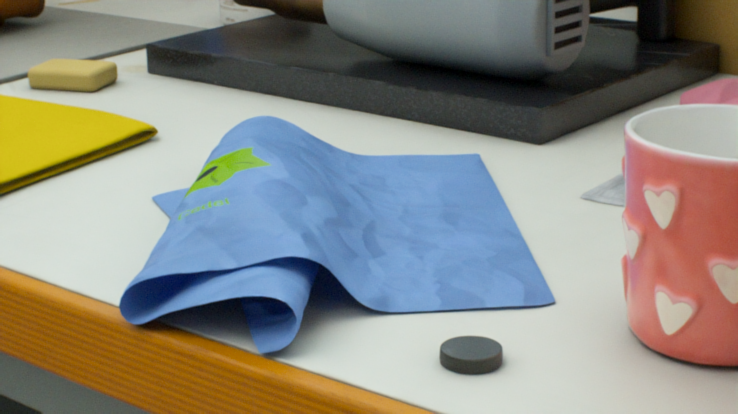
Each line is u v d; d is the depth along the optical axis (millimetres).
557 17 802
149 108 862
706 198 477
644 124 526
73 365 575
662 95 878
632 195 505
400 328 542
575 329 538
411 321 548
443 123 811
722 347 494
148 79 935
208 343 530
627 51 907
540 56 798
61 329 573
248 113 847
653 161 487
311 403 494
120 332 550
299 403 498
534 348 522
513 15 789
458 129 806
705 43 932
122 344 551
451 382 496
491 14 794
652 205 491
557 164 742
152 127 792
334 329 541
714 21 936
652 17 928
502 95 798
